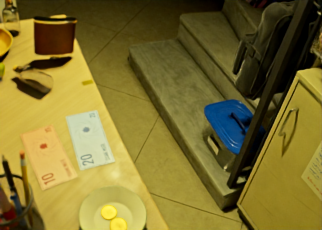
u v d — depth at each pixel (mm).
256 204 1467
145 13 2655
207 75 2080
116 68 2102
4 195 399
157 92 1856
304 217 1238
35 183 514
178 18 2742
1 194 391
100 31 2319
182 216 1561
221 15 2282
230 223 1616
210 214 1616
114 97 1928
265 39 1109
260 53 1139
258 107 1250
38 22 634
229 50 2004
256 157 1521
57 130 600
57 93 660
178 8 2860
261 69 1175
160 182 1647
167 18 2694
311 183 1162
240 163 1448
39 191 508
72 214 504
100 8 2526
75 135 605
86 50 2132
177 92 1905
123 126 1806
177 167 1741
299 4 969
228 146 1515
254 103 1755
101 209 520
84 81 708
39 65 696
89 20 2373
